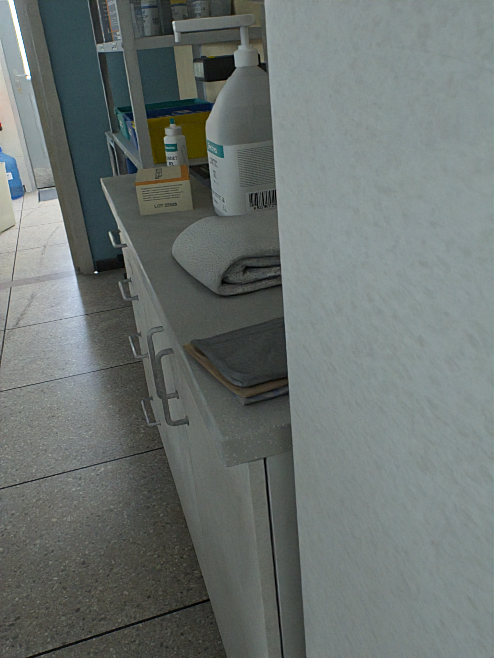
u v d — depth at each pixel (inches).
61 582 62.29
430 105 9.97
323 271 15.99
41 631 57.28
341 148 13.46
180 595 59.47
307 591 24.97
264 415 23.62
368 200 12.73
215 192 48.96
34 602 60.36
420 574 14.06
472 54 8.76
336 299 15.52
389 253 12.31
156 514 69.95
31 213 210.26
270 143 44.75
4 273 153.78
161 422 69.70
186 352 29.01
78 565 64.12
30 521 70.83
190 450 43.91
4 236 185.93
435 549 13.07
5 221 191.48
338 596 20.82
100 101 133.63
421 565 13.91
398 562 15.16
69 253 164.45
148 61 133.25
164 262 41.33
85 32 127.59
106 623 57.39
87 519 70.25
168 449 67.45
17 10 127.07
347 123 12.94
